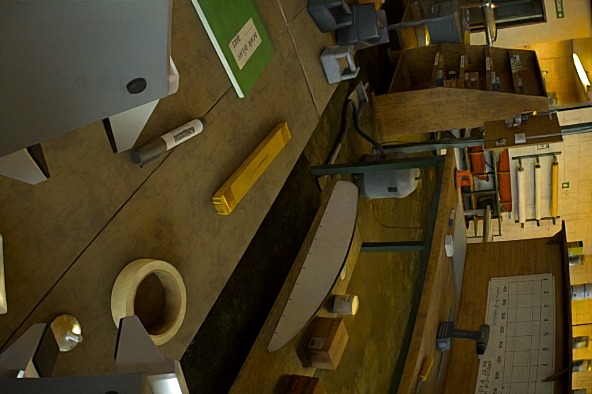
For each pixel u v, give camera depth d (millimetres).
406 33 4849
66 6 89
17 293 354
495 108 3561
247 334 1988
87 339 413
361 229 3427
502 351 1899
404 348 1458
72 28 96
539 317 1964
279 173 808
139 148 509
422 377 1364
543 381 1635
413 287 4758
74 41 100
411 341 1438
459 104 3677
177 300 514
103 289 446
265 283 2180
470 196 6866
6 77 96
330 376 2705
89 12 94
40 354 167
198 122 602
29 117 116
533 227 6679
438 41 4559
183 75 612
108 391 125
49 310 381
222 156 669
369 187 3305
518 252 2414
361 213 3458
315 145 2858
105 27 102
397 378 1356
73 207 431
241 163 710
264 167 735
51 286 389
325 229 2347
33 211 388
